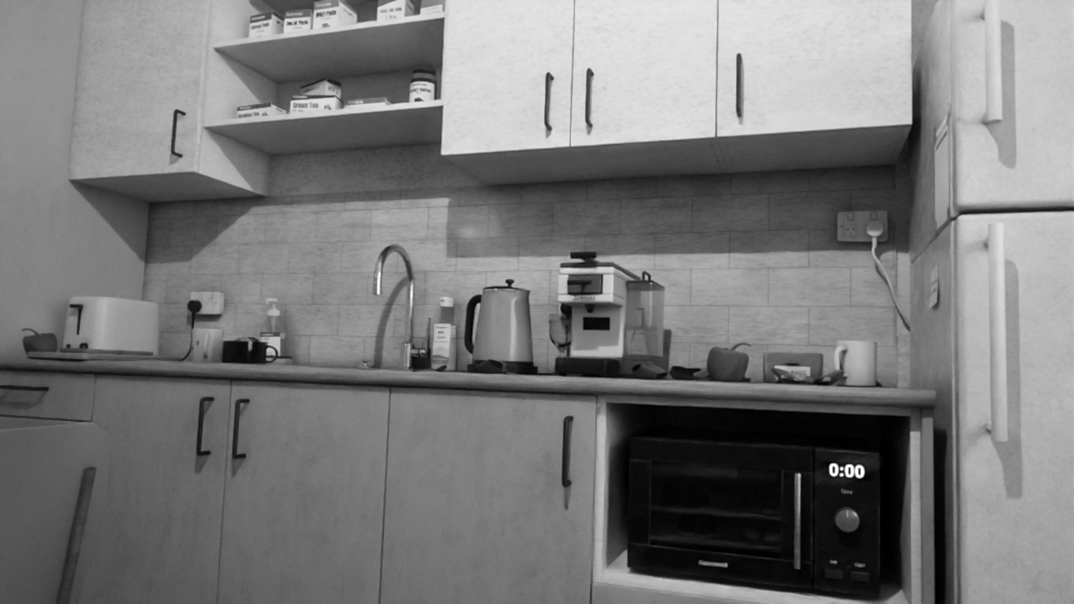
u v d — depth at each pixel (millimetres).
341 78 2494
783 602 1409
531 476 1567
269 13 2363
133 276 2650
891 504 1652
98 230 2518
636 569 1554
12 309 2245
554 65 1906
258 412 1798
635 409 1821
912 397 1335
